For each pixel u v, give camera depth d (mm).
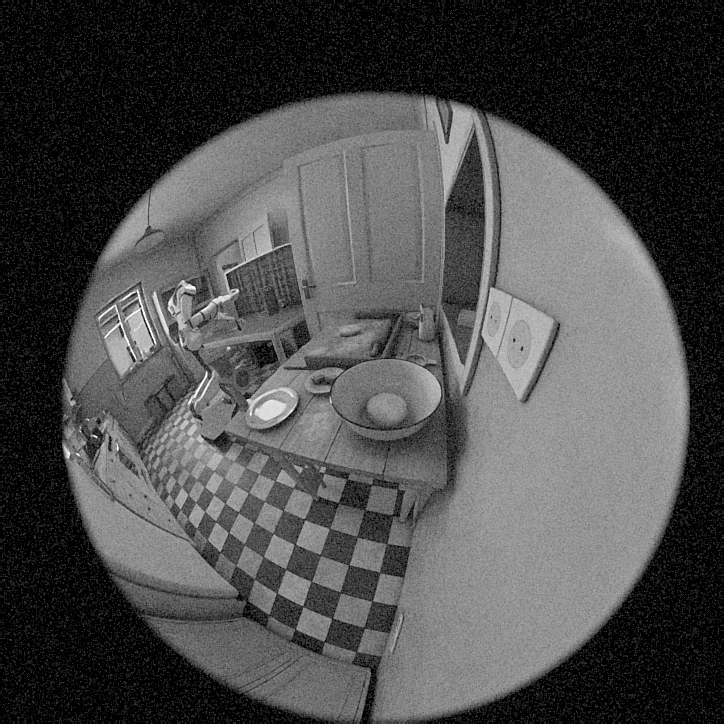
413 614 289
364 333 885
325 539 849
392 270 913
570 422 77
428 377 443
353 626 480
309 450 412
